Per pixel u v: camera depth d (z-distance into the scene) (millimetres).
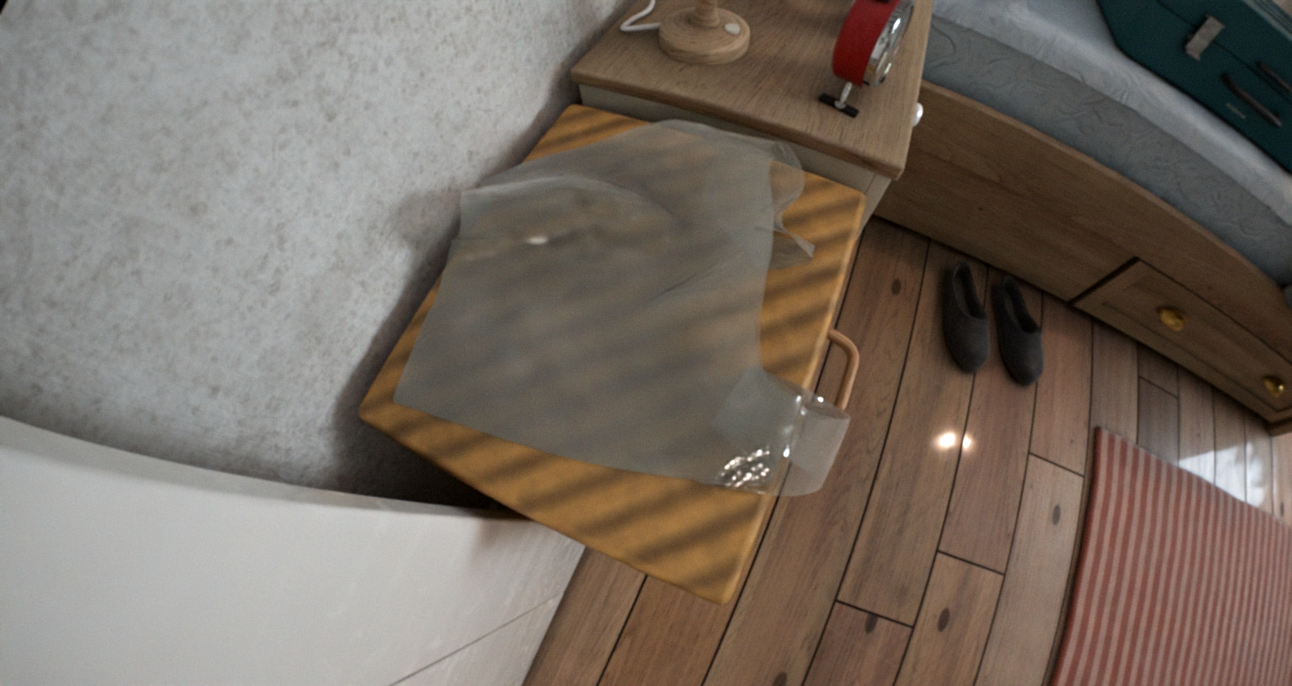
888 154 383
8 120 71
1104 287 846
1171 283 728
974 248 969
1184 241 636
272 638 143
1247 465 815
